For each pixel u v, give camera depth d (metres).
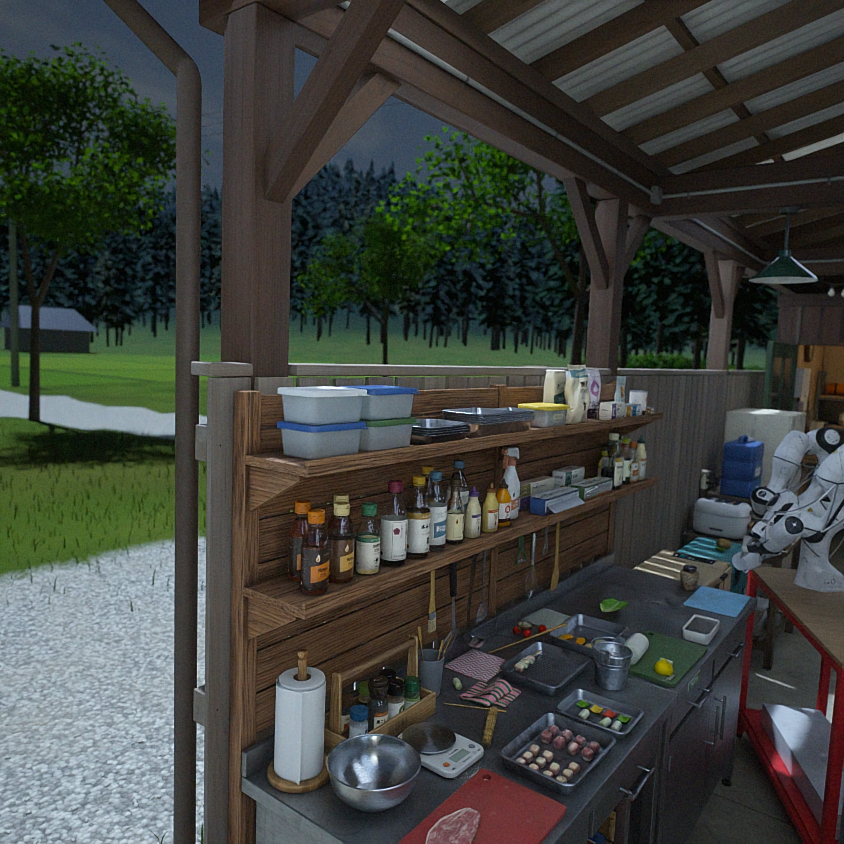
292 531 1.565
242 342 1.589
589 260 3.154
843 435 8.045
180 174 1.556
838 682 2.269
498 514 2.145
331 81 1.412
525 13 2.343
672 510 4.216
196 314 1.602
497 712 1.891
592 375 2.792
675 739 2.178
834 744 2.275
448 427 1.805
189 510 1.638
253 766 1.574
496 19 2.145
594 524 3.125
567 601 2.777
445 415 2.014
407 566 1.679
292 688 1.512
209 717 1.551
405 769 1.557
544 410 2.292
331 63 1.409
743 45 2.540
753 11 2.566
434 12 1.983
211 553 1.514
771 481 3.115
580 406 2.467
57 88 13.512
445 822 1.393
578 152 2.807
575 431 2.375
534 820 1.439
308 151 1.522
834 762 2.281
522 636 2.412
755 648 4.183
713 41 2.603
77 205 11.921
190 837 1.726
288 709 1.517
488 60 2.243
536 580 2.580
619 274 3.256
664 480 4.034
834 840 2.303
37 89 13.449
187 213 1.564
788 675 4.072
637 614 2.666
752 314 45.110
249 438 1.502
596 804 1.569
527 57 2.644
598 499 2.597
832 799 2.293
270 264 1.594
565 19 2.413
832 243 6.280
